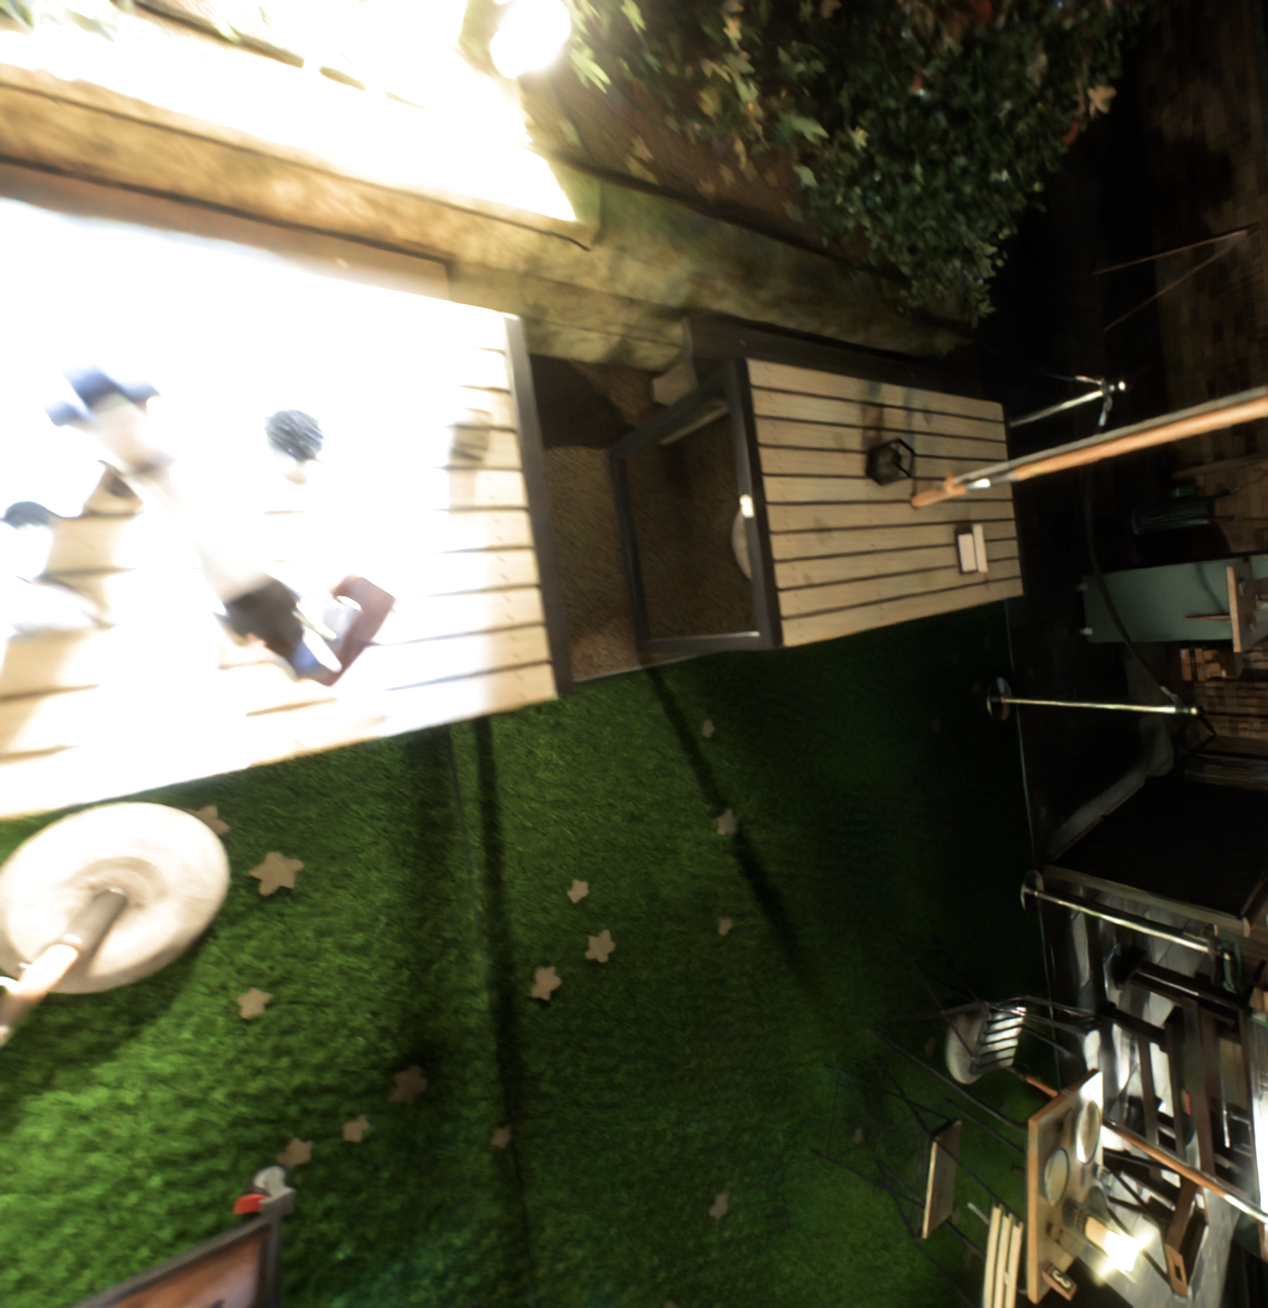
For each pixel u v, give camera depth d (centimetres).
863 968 279.4
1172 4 535.9
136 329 80.3
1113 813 441.2
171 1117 135.1
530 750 189.1
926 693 319.1
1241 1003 381.2
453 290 152.7
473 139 118.0
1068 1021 231.0
